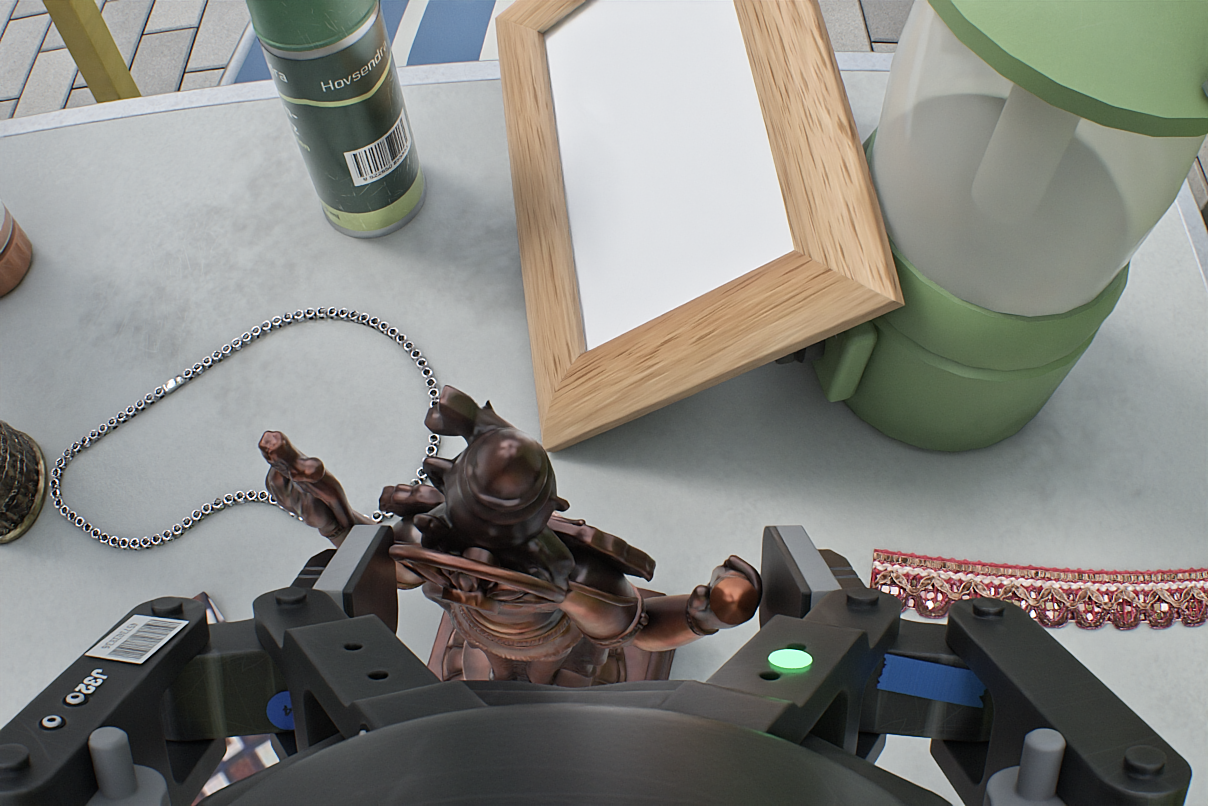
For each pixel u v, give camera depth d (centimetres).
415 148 40.6
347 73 33.6
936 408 34.0
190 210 42.7
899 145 27.5
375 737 6.7
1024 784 10.9
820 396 38.4
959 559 35.5
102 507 36.7
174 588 35.3
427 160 43.5
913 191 27.7
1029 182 24.1
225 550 35.9
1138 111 20.2
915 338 31.6
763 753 6.6
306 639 12.5
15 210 43.2
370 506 36.7
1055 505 36.3
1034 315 29.2
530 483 15.6
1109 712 11.3
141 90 139.6
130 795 10.6
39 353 39.7
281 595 14.8
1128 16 19.6
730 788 6.0
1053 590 34.6
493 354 39.3
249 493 36.7
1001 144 23.8
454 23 82.9
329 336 39.8
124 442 37.8
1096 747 10.5
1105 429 37.6
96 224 42.6
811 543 18.2
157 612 14.0
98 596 35.1
